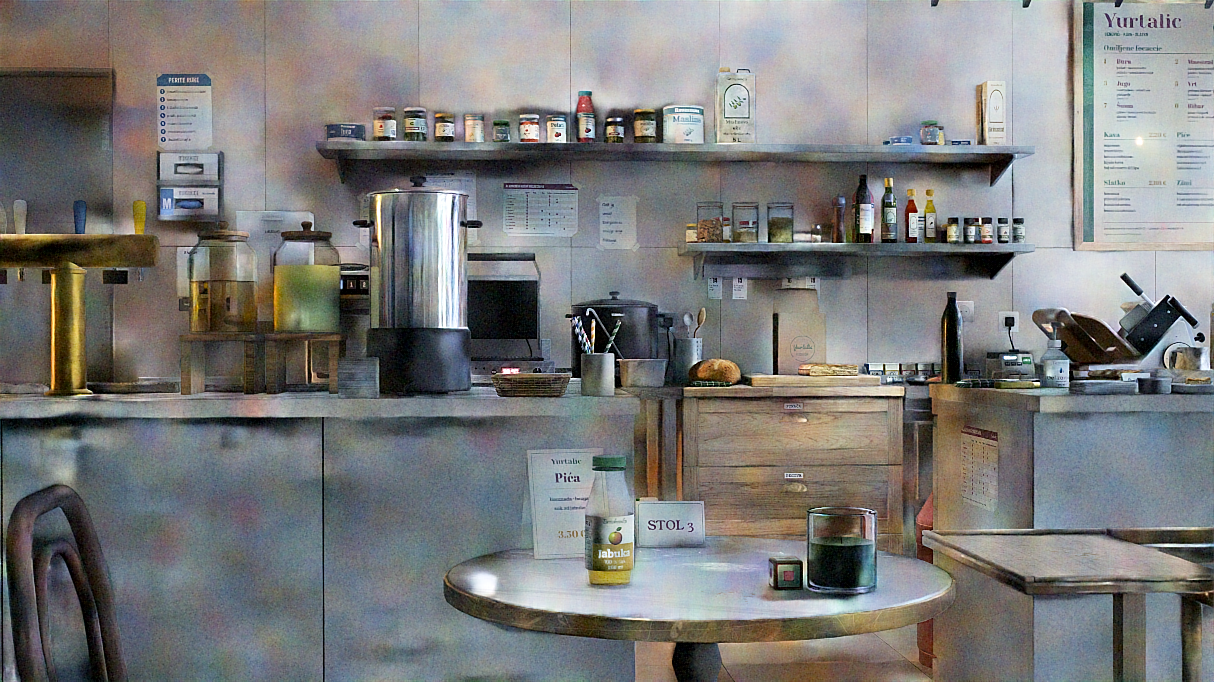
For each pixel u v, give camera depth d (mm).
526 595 1638
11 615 1551
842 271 5874
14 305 5783
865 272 5918
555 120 5558
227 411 3318
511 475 3414
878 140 5920
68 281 3611
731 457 5209
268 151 5748
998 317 5958
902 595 1632
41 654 1550
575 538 1926
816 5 5899
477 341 5809
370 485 3391
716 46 5872
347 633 3389
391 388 3594
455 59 5799
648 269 5856
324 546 3384
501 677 3414
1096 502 3513
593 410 3377
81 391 3621
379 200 3622
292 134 5755
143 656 3357
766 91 5886
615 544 1673
